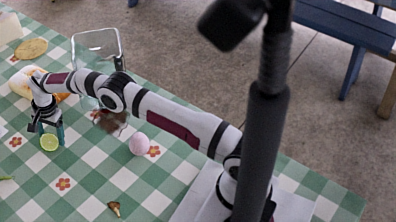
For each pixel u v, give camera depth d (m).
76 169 1.168
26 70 1.475
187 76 2.457
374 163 1.750
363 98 2.062
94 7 3.217
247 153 0.538
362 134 1.891
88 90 0.895
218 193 0.807
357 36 1.815
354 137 1.890
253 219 0.638
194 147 0.768
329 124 1.986
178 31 2.804
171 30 2.826
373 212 1.570
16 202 1.113
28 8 3.386
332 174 1.767
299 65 2.352
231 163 0.715
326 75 2.248
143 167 1.134
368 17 1.906
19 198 1.122
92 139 1.243
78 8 3.247
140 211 1.030
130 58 2.675
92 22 3.063
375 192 1.638
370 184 1.675
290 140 1.968
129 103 0.826
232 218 0.678
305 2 2.090
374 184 1.669
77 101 1.379
